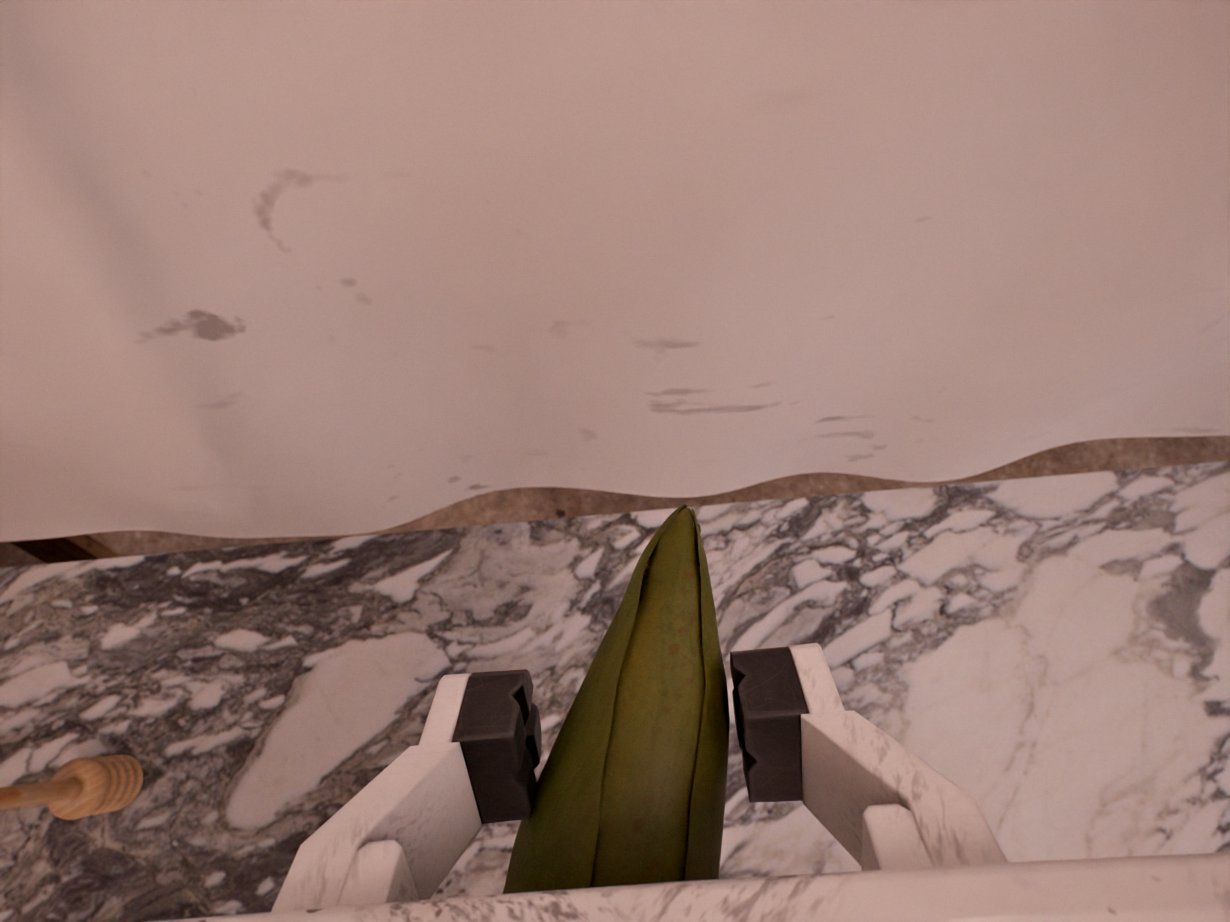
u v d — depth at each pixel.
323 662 0.313
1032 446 0.322
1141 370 0.242
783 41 0.112
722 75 0.117
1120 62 0.127
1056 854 0.298
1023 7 0.114
